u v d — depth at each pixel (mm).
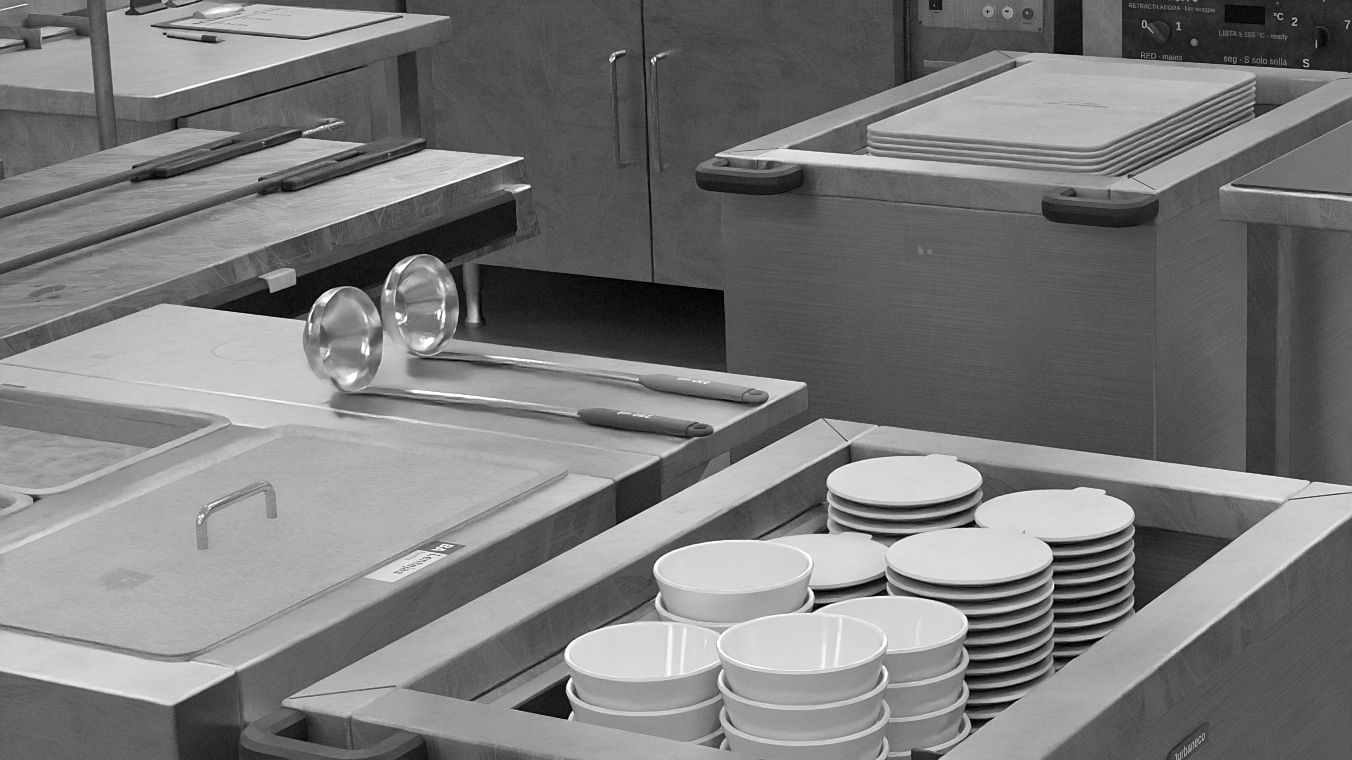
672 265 6615
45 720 2430
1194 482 2762
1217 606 2466
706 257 6568
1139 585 2835
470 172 4095
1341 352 4436
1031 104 4355
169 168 4133
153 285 3589
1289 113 4253
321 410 3080
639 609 2640
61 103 4787
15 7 5251
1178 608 2465
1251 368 3908
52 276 3643
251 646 2465
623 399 3075
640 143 6584
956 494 2668
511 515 2748
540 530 2744
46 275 3649
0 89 4843
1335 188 3804
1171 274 3914
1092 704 2284
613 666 2436
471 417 3037
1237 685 2500
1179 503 2758
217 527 2748
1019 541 2542
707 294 7180
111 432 3125
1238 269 4092
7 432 3173
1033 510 2651
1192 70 4490
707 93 6473
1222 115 4346
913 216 4024
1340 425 4462
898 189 4021
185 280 3633
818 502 2881
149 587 2606
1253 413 3921
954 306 4025
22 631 2513
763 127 6425
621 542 2668
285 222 3861
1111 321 3918
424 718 2308
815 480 2871
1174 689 2384
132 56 5022
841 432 2944
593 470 2862
